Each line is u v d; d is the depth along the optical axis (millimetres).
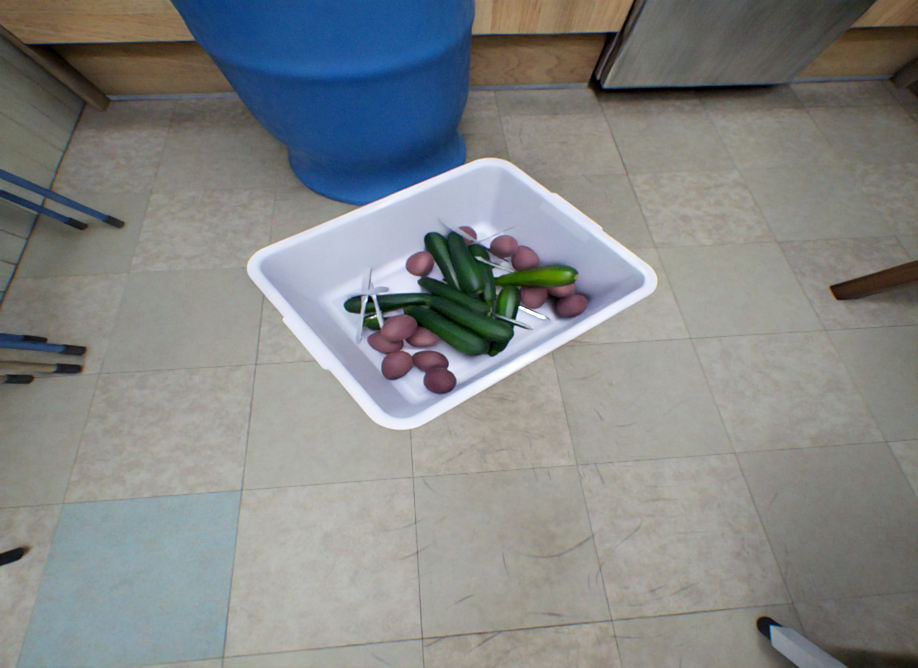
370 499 489
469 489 496
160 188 691
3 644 422
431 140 559
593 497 495
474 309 523
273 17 341
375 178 618
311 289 560
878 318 612
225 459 505
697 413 543
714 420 539
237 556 460
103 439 512
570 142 761
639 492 499
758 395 555
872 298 627
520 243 619
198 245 642
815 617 447
